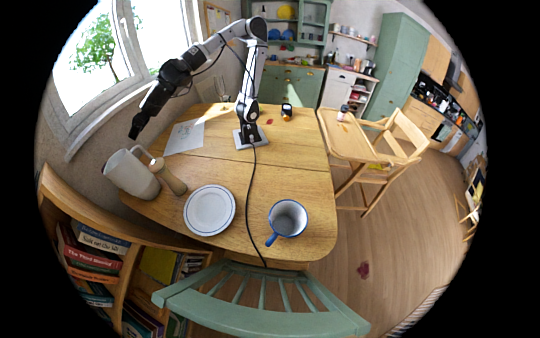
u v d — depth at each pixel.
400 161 0.471
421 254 0.528
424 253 0.517
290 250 0.277
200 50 0.227
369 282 0.561
